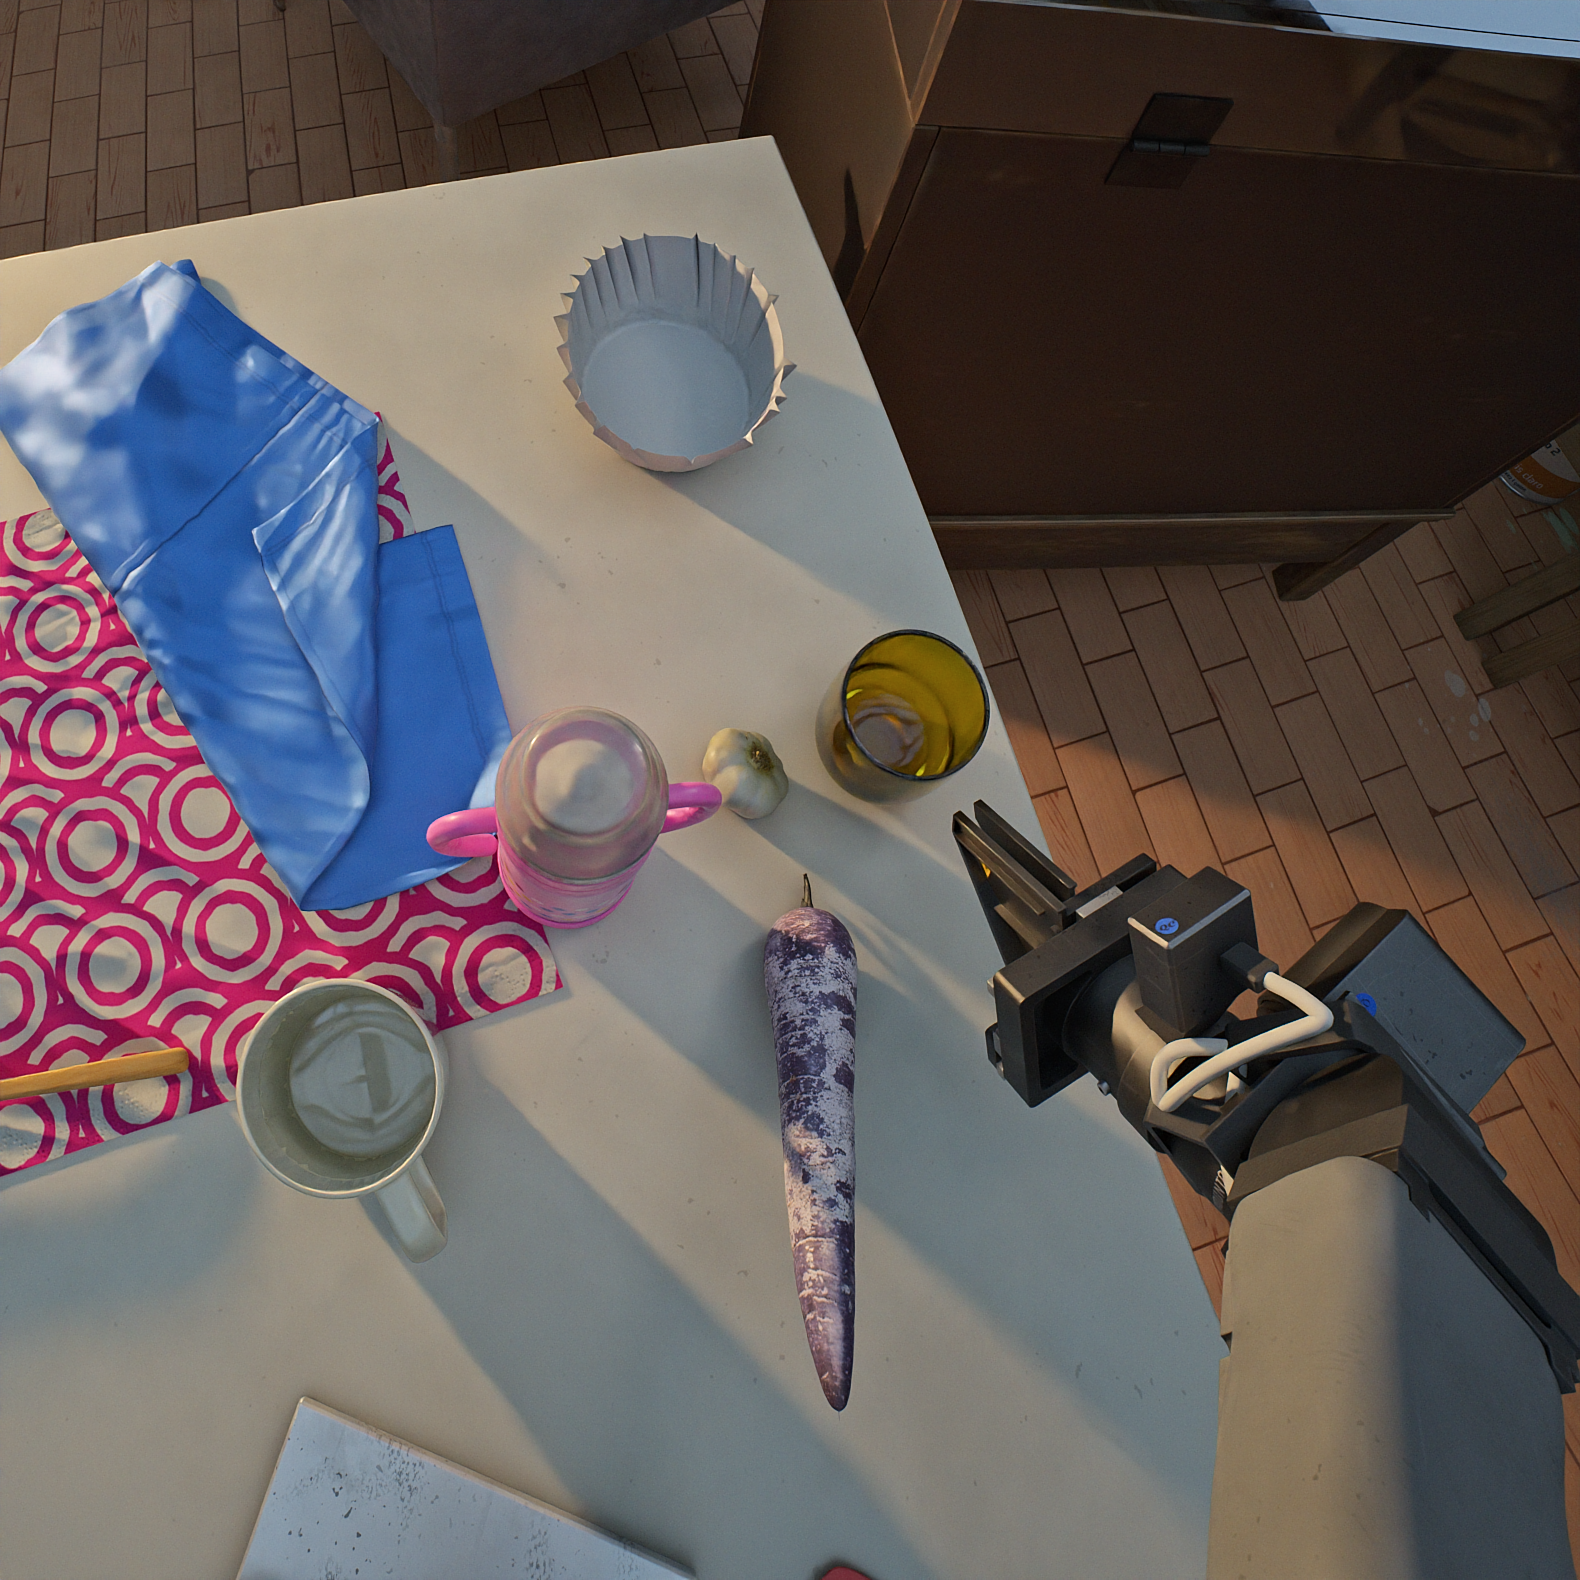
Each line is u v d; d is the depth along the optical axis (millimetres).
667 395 738
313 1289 473
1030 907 479
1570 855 1312
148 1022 529
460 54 1363
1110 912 453
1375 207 760
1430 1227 266
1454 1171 283
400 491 693
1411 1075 341
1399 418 1032
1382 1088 311
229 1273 474
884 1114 525
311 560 660
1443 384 977
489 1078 527
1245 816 1333
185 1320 464
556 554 678
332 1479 431
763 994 554
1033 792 1346
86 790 588
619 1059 535
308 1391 453
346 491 677
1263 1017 369
